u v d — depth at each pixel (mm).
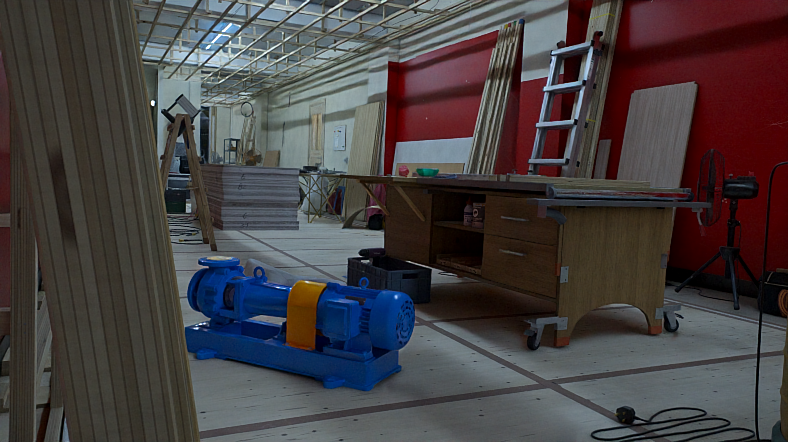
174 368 243
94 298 183
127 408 190
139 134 229
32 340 882
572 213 2635
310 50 11747
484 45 7015
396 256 3892
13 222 859
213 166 7619
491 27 6894
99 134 180
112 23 179
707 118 4465
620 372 2373
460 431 1756
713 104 4424
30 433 891
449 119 7698
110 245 184
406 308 2219
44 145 174
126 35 224
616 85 5234
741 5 4252
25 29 170
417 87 8478
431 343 2657
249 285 2380
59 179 177
